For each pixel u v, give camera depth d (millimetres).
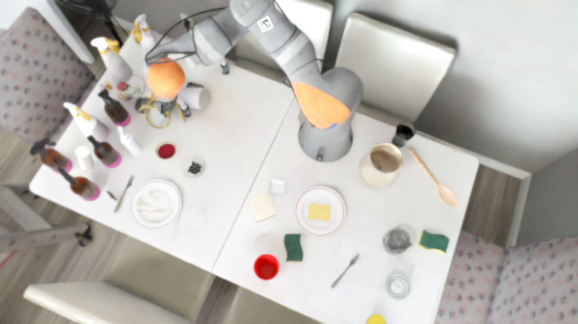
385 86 2070
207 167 1796
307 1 1855
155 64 1465
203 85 1936
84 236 2371
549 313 1534
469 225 2493
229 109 1894
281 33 1391
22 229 2452
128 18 2844
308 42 1433
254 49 2234
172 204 1730
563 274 1559
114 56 1822
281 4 1903
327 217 1715
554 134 2124
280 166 1801
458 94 2151
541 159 2358
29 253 2405
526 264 1794
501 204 2541
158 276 1918
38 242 2086
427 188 1775
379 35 1832
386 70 1981
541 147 2261
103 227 2462
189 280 1917
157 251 1957
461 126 2389
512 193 2566
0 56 1756
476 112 2221
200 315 2299
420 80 1947
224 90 1928
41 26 1881
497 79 1943
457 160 1821
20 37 1807
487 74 1941
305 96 1439
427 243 1667
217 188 1764
